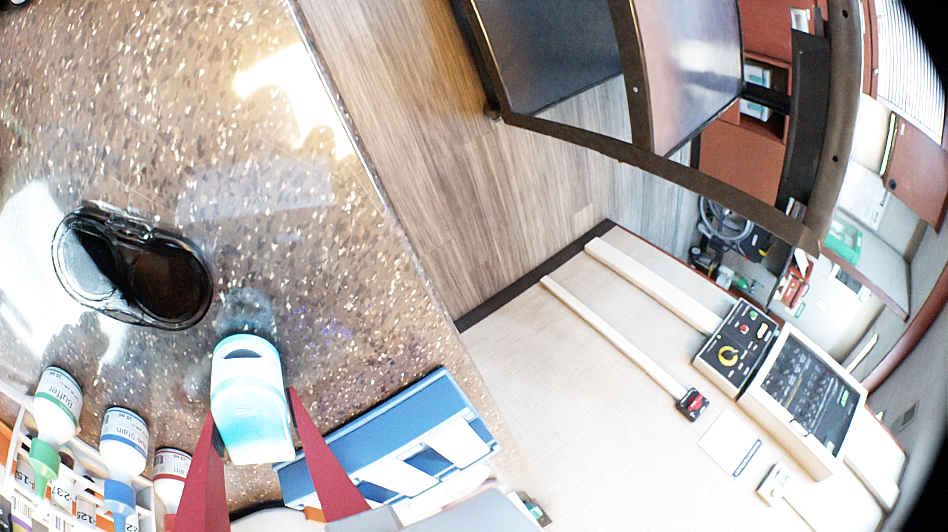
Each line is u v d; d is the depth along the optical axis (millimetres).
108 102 56
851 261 883
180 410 122
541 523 779
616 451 885
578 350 1216
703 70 530
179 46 63
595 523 734
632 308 1259
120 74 54
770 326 860
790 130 282
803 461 491
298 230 116
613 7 394
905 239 553
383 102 917
